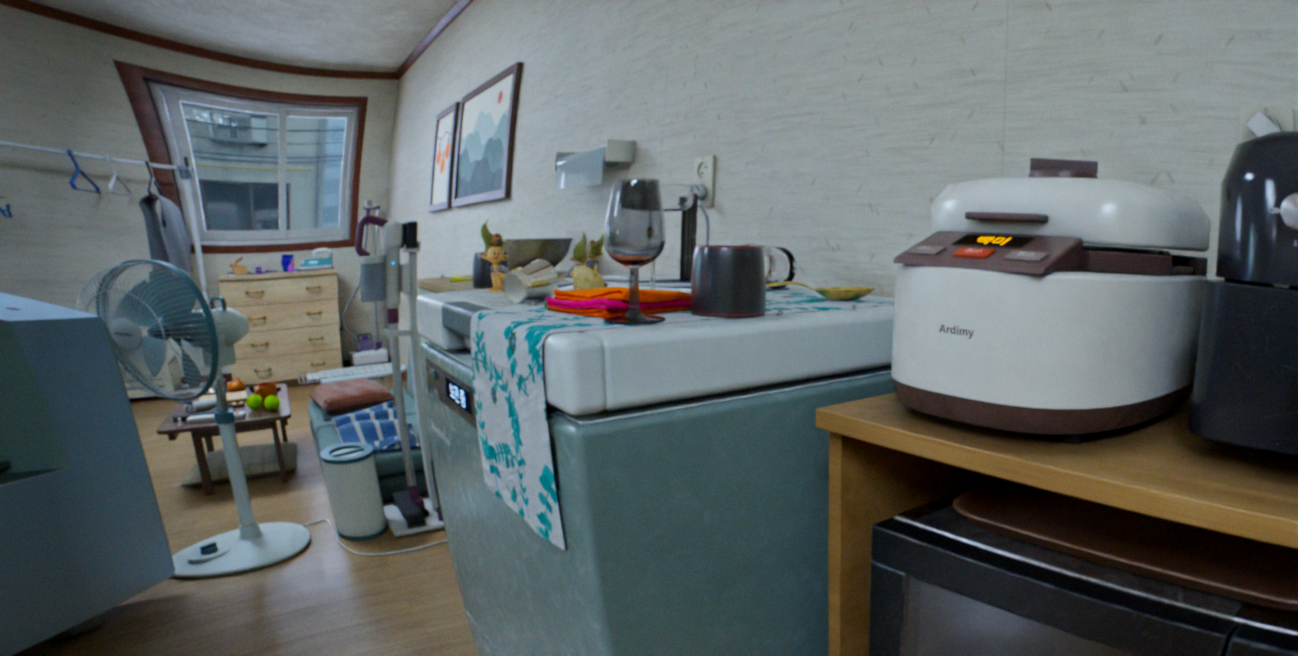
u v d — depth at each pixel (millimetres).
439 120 2987
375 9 2635
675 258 1623
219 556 1418
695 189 1490
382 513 1839
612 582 652
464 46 2765
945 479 896
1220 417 556
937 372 650
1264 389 530
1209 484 528
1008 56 1026
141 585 1233
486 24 2540
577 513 631
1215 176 861
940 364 647
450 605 1511
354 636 1246
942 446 636
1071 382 601
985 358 617
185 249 3031
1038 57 995
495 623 954
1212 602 542
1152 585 578
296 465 2159
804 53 1293
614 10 1752
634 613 674
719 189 1493
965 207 700
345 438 1985
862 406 749
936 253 651
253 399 1981
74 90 2841
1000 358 610
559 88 1993
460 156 2698
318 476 2159
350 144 3894
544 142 2078
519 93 2228
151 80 3007
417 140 3405
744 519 774
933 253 652
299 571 1463
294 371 3441
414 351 1926
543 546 713
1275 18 768
